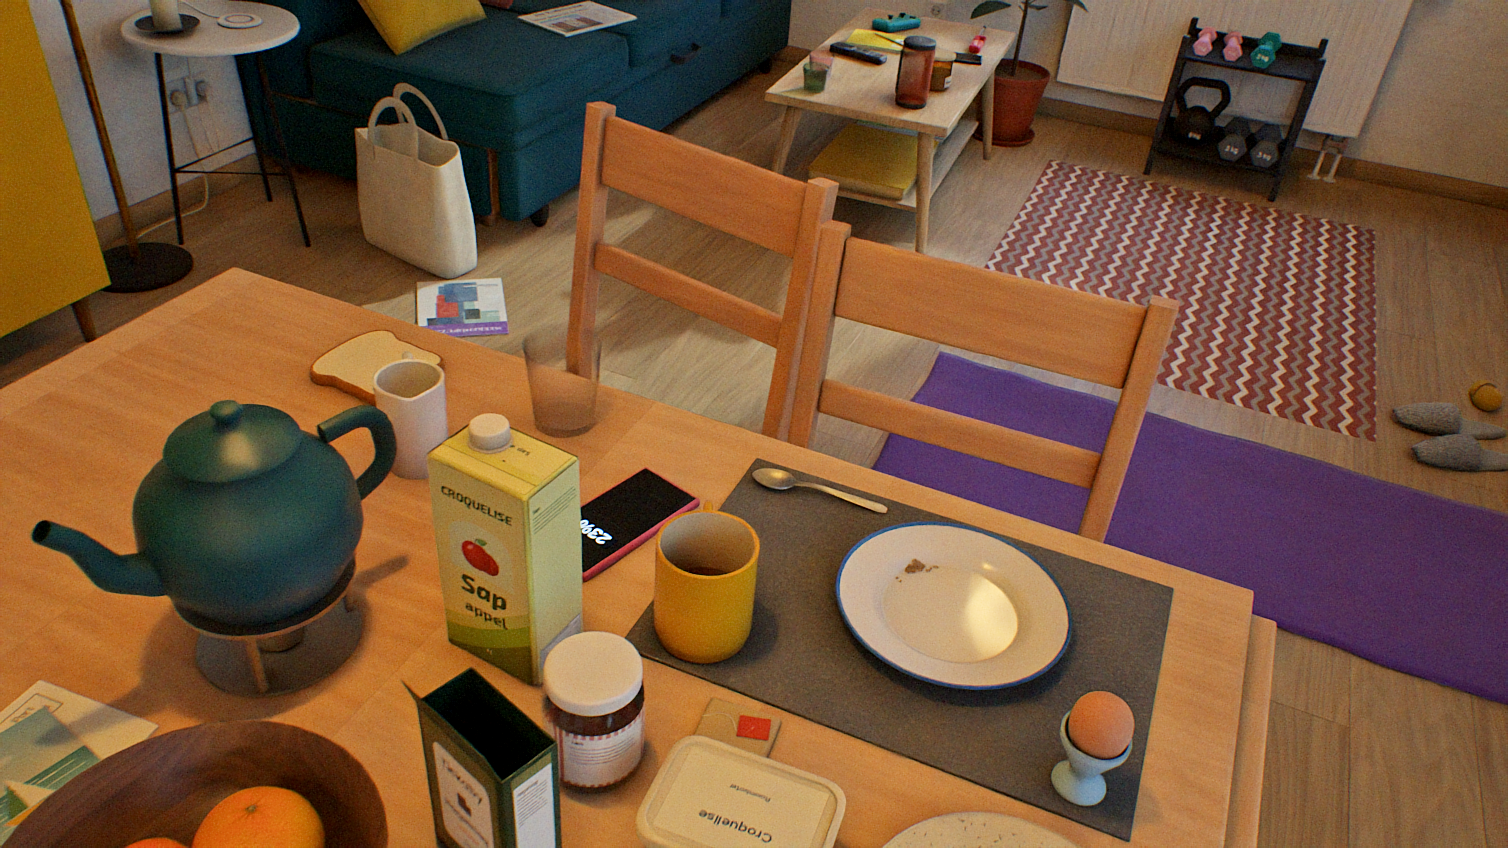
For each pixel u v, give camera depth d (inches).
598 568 39.00
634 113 136.63
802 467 44.89
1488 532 92.20
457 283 114.81
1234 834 33.47
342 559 32.50
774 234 59.51
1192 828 32.32
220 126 126.00
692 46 145.51
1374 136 150.94
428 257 114.66
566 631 35.28
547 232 125.88
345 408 46.11
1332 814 69.11
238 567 30.32
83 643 35.21
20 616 35.95
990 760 33.64
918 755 33.61
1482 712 76.72
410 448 41.68
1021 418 101.49
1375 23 140.96
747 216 60.14
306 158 128.17
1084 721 30.93
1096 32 154.74
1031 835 30.93
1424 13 141.79
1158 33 151.62
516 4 137.22
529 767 26.27
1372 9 140.49
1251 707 37.55
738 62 160.58
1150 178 150.12
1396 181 152.28
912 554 40.17
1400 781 71.51
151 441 43.55
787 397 62.15
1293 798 69.87
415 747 32.82
